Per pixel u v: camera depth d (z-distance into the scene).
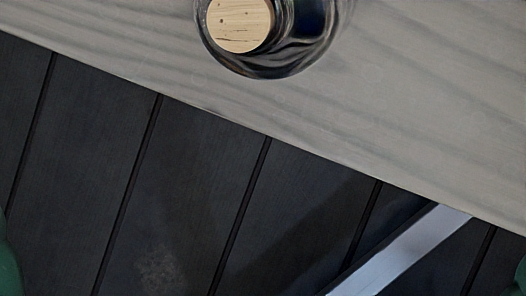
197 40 0.349
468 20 0.329
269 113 0.349
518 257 1.252
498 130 0.335
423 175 0.343
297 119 0.348
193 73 0.351
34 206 1.368
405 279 1.286
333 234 1.293
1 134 1.356
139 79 0.356
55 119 1.335
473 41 0.330
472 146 0.338
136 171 1.334
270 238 1.311
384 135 0.343
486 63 0.331
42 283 1.391
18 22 0.360
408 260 1.136
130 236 1.350
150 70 0.354
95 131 1.328
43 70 1.325
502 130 0.335
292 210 1.297
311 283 1.313
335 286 1.161
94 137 1.330
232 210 1.313
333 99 0.344
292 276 1.316
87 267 1.372
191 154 1.308
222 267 1.339
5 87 1.340
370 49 0.337
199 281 1.344
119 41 0.354
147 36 0.352
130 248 1.353
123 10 0.352
